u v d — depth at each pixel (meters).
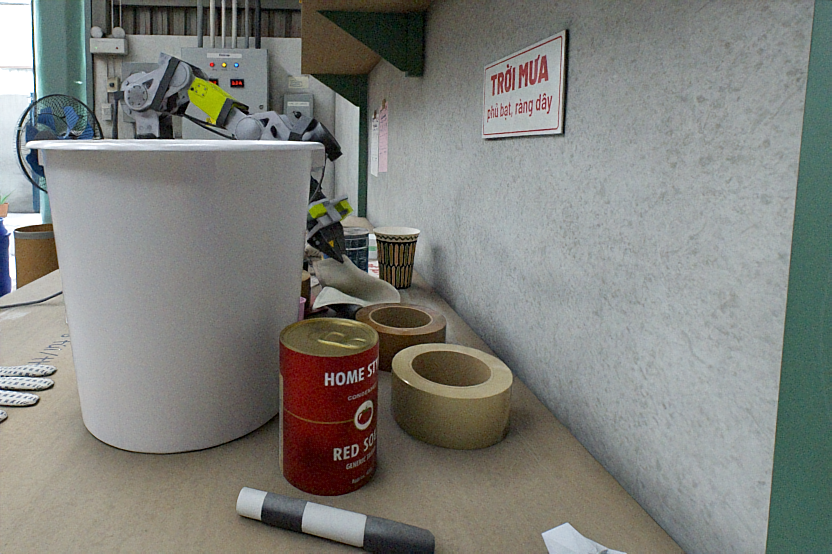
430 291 0.859
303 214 0.446
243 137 0.715
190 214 0.354
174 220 0.352
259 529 0.313
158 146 0.330
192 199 0.352
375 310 0.615
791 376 0.209
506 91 0.572
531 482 0.360
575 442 0.411
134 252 0.354
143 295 0.360
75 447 0.396
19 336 0.627
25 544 0.299
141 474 0.364
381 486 0.355
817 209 0.199
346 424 0.341
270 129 0.711
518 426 0.435
